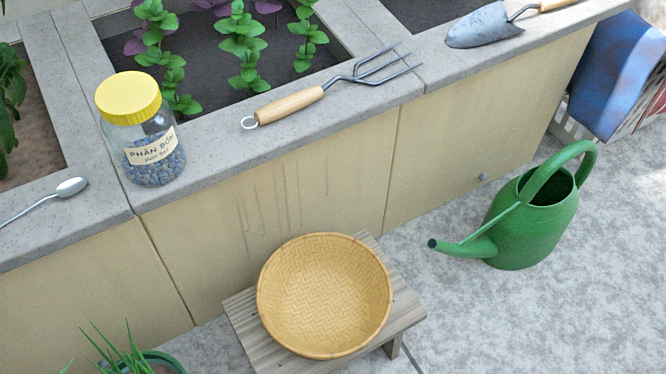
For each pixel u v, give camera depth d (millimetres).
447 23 900
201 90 889
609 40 1067
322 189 984
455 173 1215
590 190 1335
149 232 827
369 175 1031
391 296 877
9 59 605
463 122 1064
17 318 817
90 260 804
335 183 991
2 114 697
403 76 827
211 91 888
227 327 1132
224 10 921
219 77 907
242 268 1047
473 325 1135
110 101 614
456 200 1317
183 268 944
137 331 1021
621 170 1371
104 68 851
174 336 1110
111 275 856
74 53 872
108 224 691
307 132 762
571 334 1124
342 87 813
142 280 908
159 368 964
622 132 1392
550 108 1216
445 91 952
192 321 1107
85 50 876
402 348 1107
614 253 1234
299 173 911
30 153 812
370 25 912
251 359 893
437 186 1217
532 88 1105
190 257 930
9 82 629
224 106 868
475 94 1010
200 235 898
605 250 1238
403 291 963
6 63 607
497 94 1051
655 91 1253
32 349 894
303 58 883
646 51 1027
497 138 1192
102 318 931
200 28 980
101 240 784
